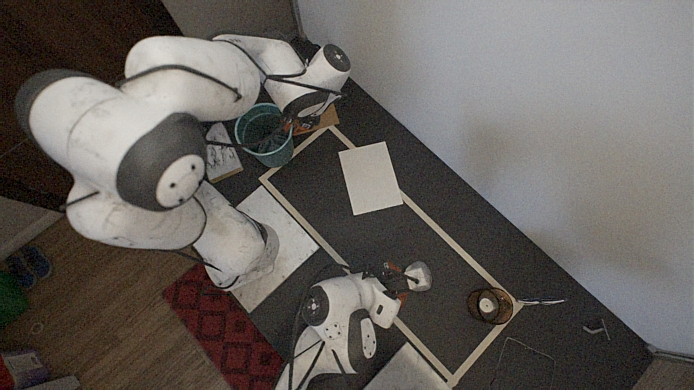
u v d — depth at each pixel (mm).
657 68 475
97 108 376
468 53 715
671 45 446
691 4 404
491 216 1076
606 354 967
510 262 1038
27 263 1819
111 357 1692
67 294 1774
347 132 1159
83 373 1674
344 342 632
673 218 623
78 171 390
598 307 1001
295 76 639
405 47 860
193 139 400
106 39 1390
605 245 814
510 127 775
